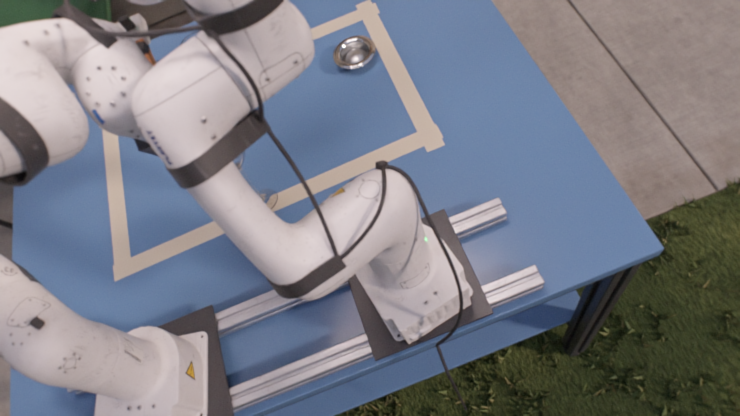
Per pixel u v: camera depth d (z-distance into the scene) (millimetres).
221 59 437
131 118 510
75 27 497
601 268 765
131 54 516
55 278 971
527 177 855
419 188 889
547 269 782
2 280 595
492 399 1400
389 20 1079
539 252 796
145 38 607
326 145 972
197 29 417
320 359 765
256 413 781
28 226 1042
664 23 1818
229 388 775
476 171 880
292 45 454
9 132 414
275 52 446
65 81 533
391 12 1088
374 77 1019
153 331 752
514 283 758
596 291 989
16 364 550
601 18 1886
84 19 505
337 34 1093
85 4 1810
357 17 1102
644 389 1340
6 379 1753
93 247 983
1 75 431
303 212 918
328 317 822
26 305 572
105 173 1061
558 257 786
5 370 1769
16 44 450
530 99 921
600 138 1676
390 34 1061
